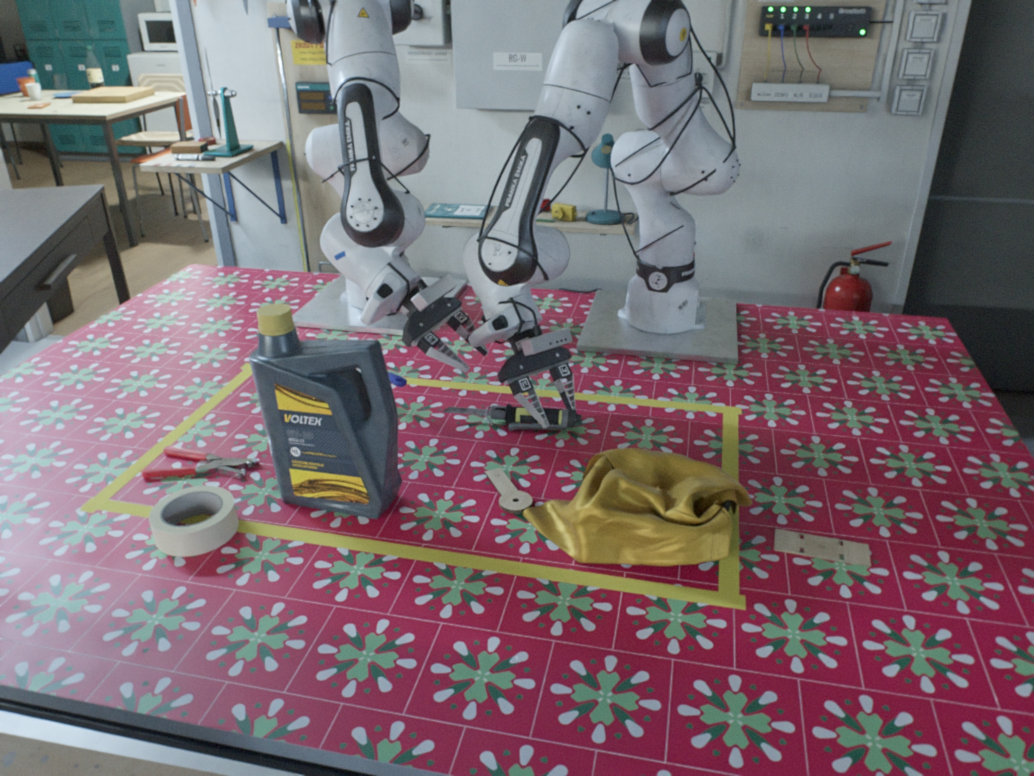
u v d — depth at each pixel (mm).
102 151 6589
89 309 3782
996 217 2714
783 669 892
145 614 976
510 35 2399
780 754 796
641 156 1548
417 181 2793
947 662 898
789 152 2514
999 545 1076
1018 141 2597
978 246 2768
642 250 1635
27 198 2624
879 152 2463
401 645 929
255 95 2765
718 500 1073
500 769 785
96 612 980
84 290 4005
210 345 1667
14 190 2721
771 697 858
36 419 1400
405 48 2597
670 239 1586
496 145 2683
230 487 1213
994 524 1116
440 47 2574
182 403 1447
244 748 852
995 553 1062
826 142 2480
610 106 2556
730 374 1529
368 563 1057
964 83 2552
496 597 998
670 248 1594
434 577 1032
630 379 1514
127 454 1297
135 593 1009
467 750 804
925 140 2422
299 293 1925
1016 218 2703
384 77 1307
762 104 2450
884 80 2358
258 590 1013
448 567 1049
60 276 2255
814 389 1472
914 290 2879
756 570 1038
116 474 1247
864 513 1142
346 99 1272
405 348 1645
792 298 2724
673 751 801
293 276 2030
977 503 1160
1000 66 2511
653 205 1579
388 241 1278
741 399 1441
